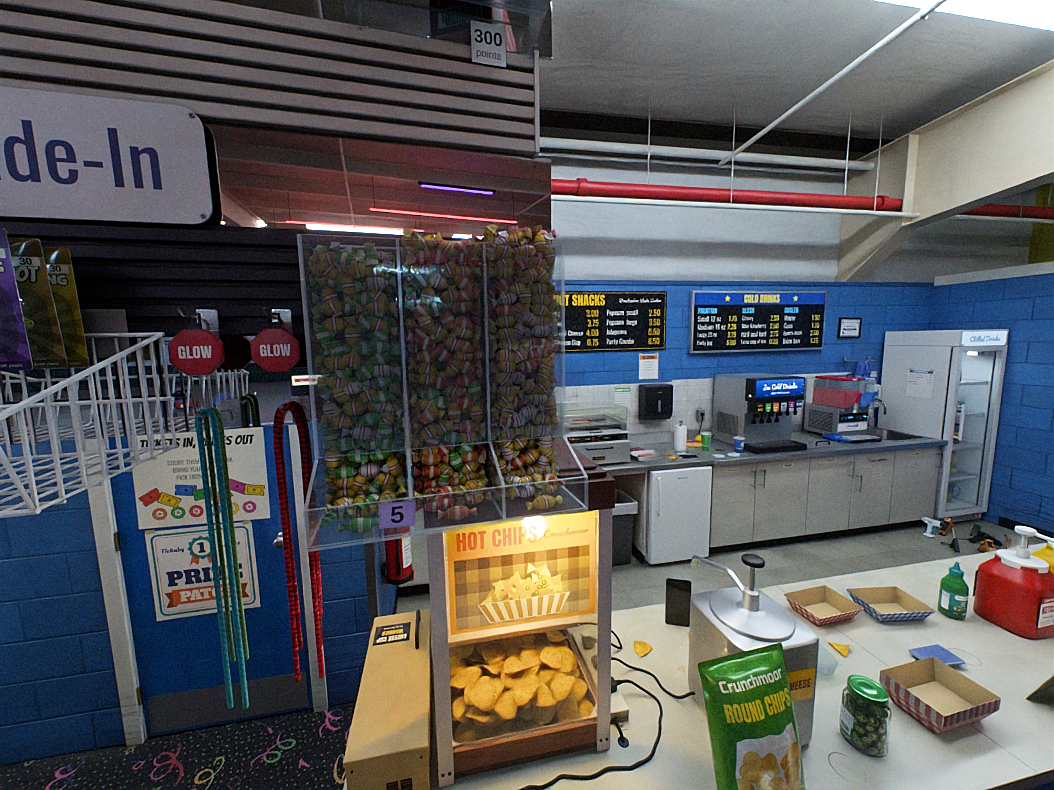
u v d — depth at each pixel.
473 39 0.603
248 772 1.767
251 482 1.883
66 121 0.487
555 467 0.590
